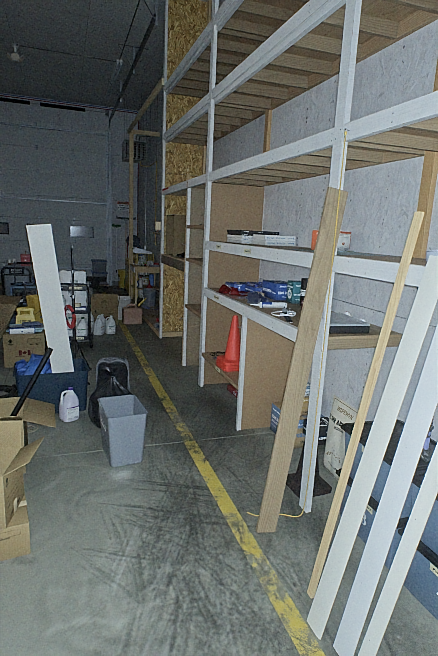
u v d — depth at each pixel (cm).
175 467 334.4
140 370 558.1
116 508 282.3
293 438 260.1
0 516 227.3
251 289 452.1
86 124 1234.9
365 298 330.5
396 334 291.3
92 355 612.5
